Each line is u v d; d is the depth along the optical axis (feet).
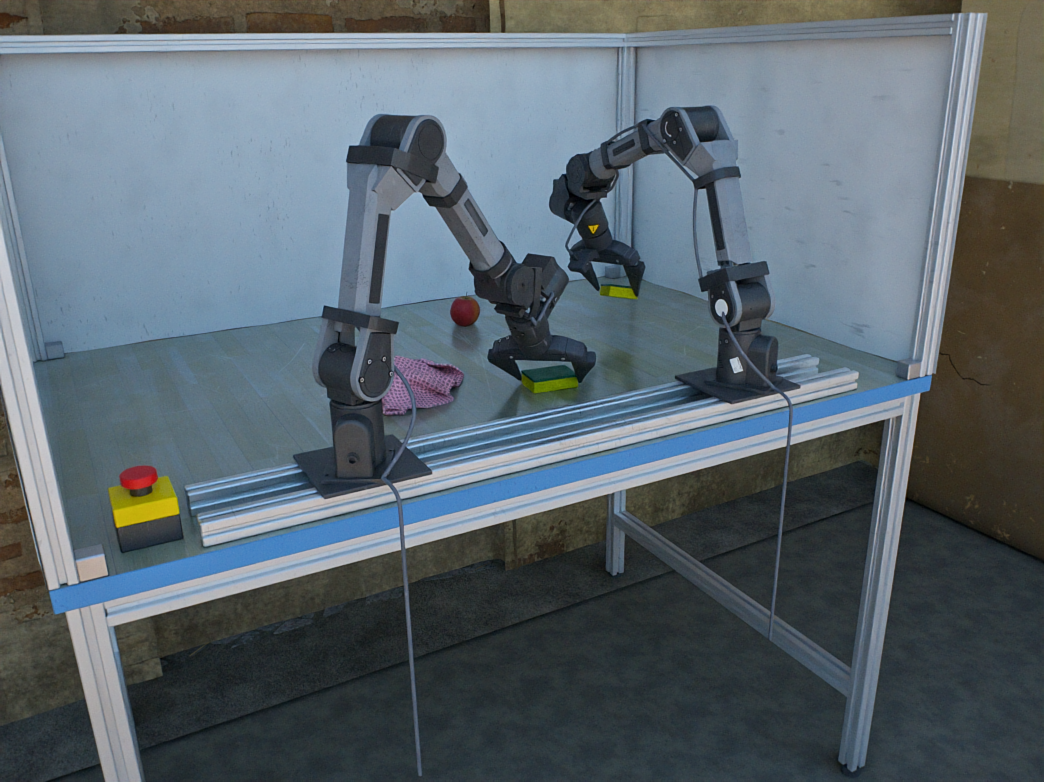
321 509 3.531
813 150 5.551
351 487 3.532
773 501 9.789
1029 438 8.414
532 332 4.386
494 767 6.177
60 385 5.109
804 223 5.729
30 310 5.452
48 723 6.603
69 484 3.873
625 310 6.457
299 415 4.605
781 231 5.916
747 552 8.838
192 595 3.365
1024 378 8.347
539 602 8.020
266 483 3.682
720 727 6.512
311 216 6.197
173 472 3.974
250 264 6.089
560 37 6.553
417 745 3.839
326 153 6.111
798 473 10.280
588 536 8.939
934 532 9.142
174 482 3.877
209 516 3.373
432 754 6.303
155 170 5.637
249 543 3.378
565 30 7.193
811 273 5.753
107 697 3.353
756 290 4.449
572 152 7.019
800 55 5.495
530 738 6.440
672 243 6.941
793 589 8.203
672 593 8.178
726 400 4.397
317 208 6.198
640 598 8.110
